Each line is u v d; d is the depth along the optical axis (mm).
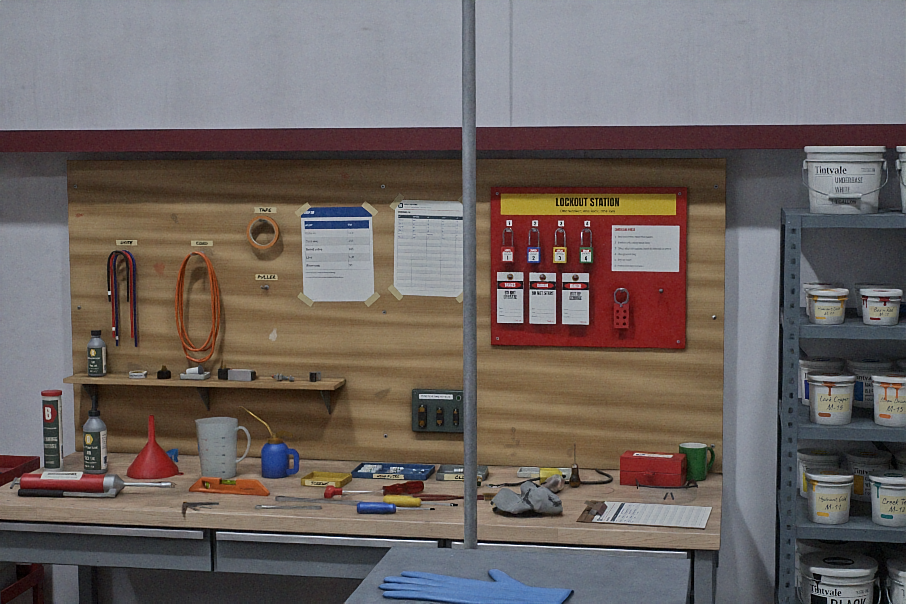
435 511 3873
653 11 4267
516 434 4397
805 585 3958
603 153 4333
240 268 4501
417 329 4420
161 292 4554
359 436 4485
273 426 4531
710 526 3708
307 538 3831
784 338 3817
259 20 4479
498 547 3742
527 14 4333
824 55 4194
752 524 4360
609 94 4313
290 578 4635
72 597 4775
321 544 3855
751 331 4306
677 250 4247
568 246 4303
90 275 4590
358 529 3801
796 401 3827
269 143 4303
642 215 4256
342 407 4486
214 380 4447
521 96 4359
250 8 4480
